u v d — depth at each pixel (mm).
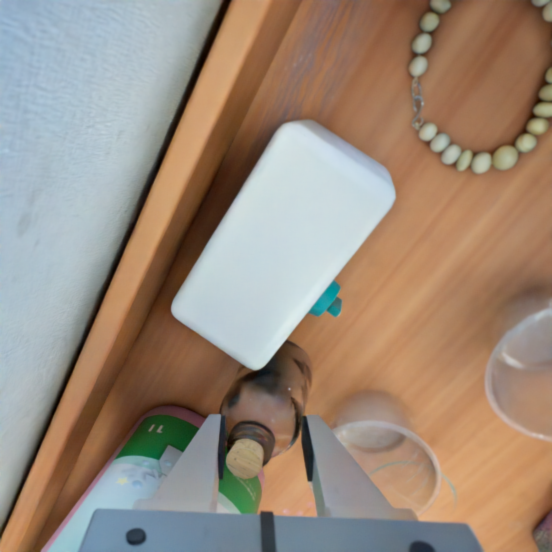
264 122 259
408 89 235
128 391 354
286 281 214
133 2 153
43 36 125
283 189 200
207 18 213
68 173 176
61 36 131
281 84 250
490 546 313
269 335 226
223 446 233
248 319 226
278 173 198
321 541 153
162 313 321
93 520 169
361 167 191
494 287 256
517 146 226
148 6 163
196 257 300
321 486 195
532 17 212
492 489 298
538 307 253
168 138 252
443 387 284
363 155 233
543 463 283
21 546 380
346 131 249
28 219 169
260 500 327
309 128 199
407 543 149
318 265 207
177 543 157
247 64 207
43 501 357
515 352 265
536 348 261
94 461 391
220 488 293
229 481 302
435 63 228
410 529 154
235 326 229
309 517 162
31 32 120
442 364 279
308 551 150
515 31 215
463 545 147
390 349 285
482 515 307
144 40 173
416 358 282
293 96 251
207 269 223
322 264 207
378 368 291
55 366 294
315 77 245
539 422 275
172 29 188
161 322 324
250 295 221
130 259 249
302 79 247
